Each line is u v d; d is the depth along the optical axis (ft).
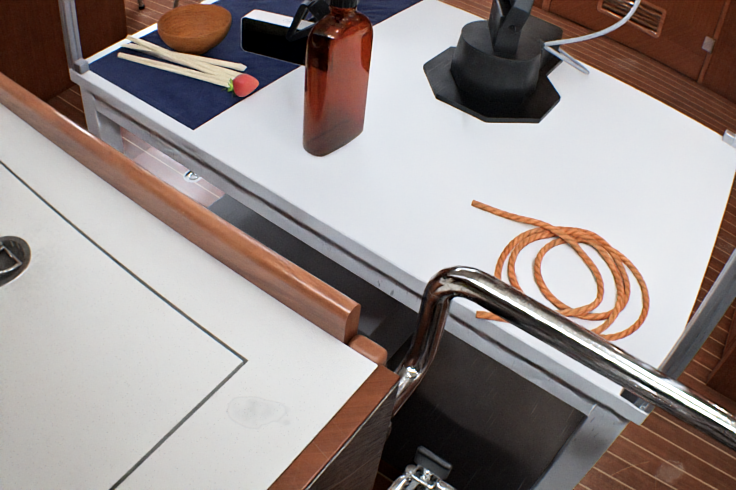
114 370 1.405
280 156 2.674
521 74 2.951
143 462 1.254
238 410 1.372
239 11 3.587
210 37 3.041
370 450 1.581
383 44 3.415
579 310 2.153
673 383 1.224
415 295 2.389
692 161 2.956
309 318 1.551
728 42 8.191
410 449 3.678
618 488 4.311
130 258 1.647
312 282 1.508
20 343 1.419
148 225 1.736
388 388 1.445
